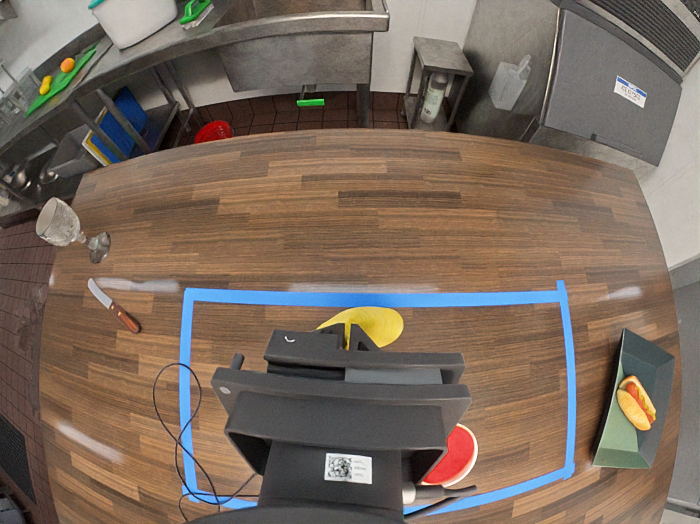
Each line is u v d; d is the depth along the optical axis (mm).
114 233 449
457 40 1071
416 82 1383
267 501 69
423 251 424
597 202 458
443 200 453
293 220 444
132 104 1162
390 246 427
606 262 412
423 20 989
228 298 404
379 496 70
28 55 584
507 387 352
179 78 1186
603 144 635
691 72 296
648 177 724
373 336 253
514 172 476
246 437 102
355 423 88
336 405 94
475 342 377
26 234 1423
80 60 676
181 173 487
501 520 275
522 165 483
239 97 1472
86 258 433
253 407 91
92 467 291
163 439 328
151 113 1360
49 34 566
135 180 491
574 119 603
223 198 463
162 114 1343
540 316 385
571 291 396
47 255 1340
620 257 414
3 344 1083
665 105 448
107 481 286
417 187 462
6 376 995
